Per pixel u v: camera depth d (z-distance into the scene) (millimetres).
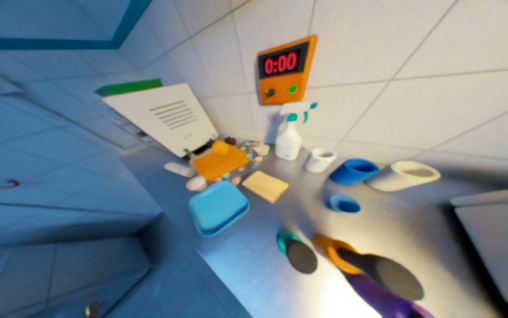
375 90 239
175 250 940
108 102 312
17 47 395
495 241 171
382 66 209
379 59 204
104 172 713
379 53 199
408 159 320
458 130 228
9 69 400
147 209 1057
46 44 427
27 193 537
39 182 549
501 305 150
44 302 422
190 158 587
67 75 485
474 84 180
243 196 340
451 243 202
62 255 579
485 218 189
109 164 714
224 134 755
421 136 265
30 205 558
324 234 242
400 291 86
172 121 459
